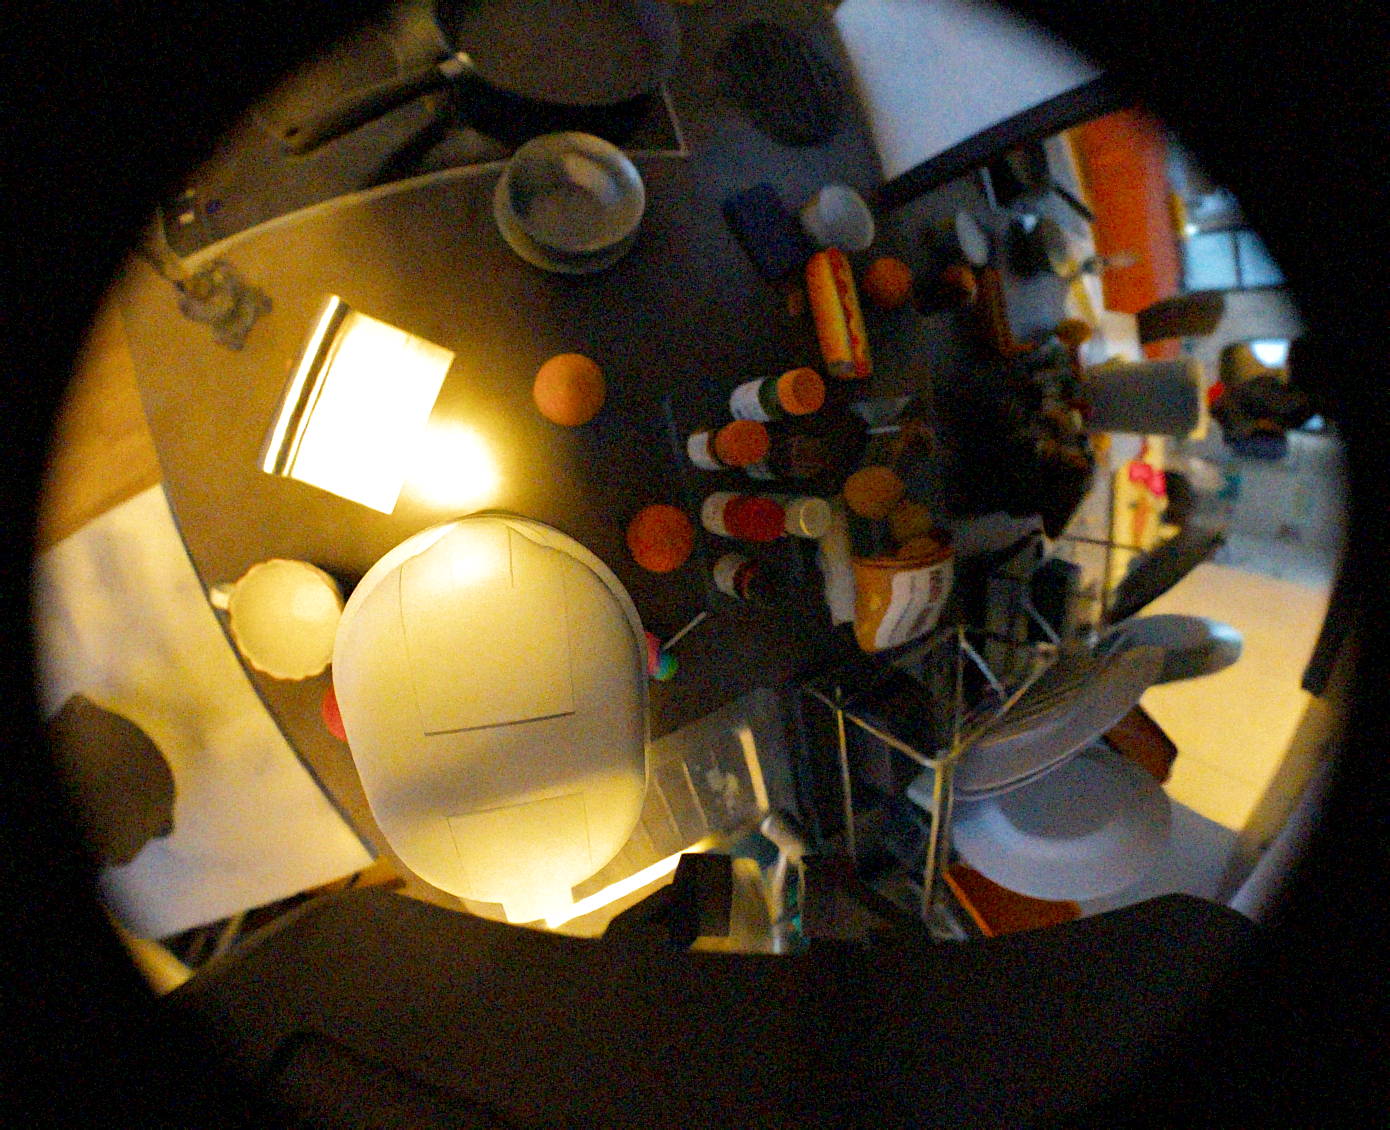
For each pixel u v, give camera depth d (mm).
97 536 220
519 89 261
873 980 57
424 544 131
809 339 463
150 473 708
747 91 335
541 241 291
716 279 402
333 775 354
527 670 144
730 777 573
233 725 316
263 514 284
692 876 105
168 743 283
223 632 300
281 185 210
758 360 444
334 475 305
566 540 158
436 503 350
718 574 459
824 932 97
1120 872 266
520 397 358
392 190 256
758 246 396
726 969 63
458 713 137
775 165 389
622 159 292
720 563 461
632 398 401
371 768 128
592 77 280
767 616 529
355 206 249
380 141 234
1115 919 55
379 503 328
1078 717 279
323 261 253
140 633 256
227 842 324
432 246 289
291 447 273
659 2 248
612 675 158
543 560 141
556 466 387
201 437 243
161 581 261
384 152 239
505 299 329
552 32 248
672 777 536
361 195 245
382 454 319
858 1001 51
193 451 242
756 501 372
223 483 262
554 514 397
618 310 372
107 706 244
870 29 322
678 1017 54
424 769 135
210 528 264
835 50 367
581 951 68
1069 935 56
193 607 281
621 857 534
